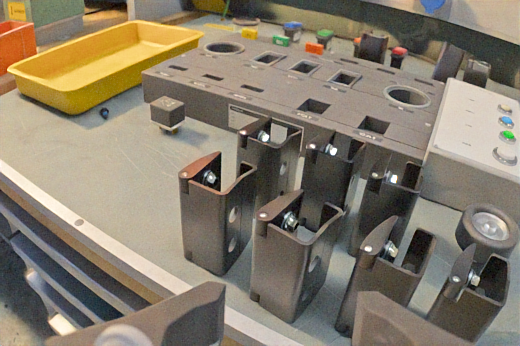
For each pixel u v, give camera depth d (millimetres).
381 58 643
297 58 603
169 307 138
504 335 250
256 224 248
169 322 125
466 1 665
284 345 256
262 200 349
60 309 548
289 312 264
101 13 1035
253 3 978
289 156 341
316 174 323
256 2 972
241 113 473
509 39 647
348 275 311
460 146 377
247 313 279
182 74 530
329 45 752
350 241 325
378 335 136
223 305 163
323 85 517
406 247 338
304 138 442
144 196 385
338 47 822
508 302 277
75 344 101
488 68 547
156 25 750
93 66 669
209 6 1051
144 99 557
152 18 951
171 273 307
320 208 337
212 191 266
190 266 314
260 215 247
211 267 307
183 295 151
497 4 630
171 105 470
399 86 528
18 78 555
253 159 333
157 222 355
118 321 121
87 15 1020
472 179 357
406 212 283
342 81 566
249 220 319
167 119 466
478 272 309
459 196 373
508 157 350
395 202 284
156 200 381
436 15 705
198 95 498
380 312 139
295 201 272
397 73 578
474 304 195
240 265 318
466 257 217
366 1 784
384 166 298
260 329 266
